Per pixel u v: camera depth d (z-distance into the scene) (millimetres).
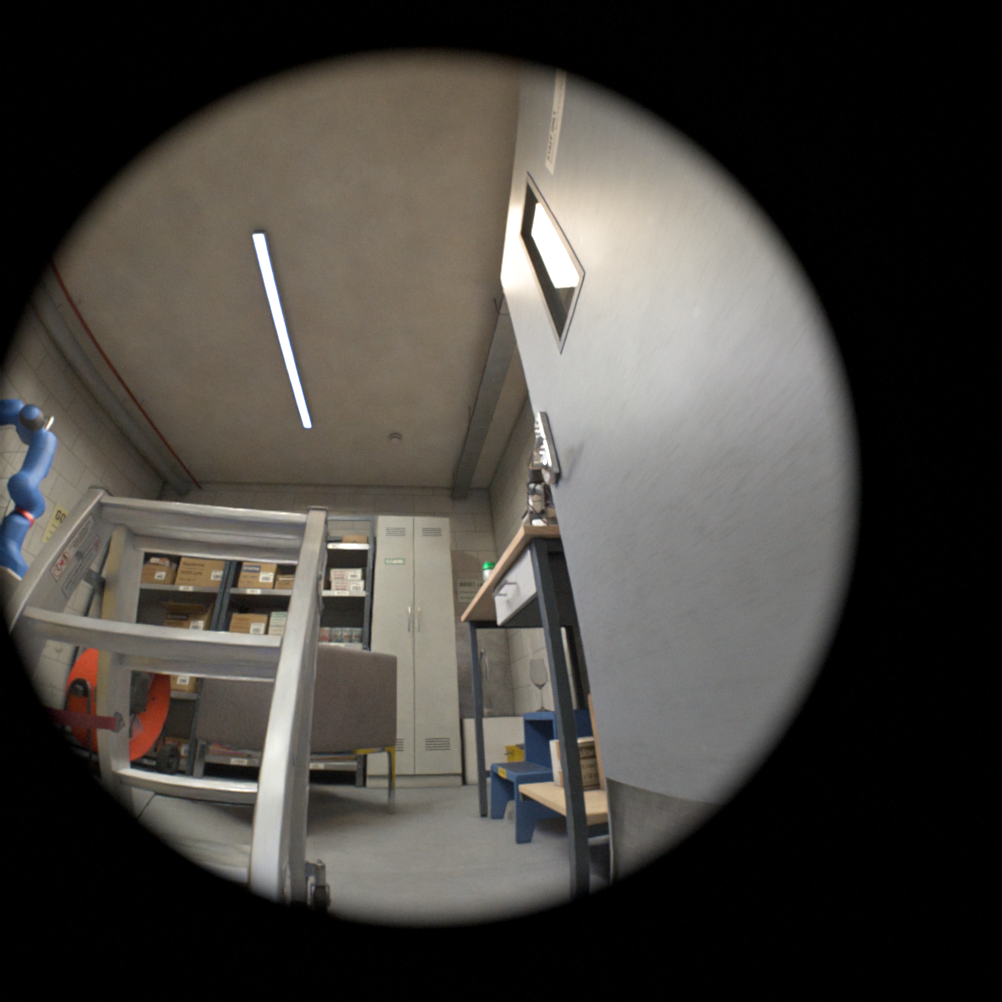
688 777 431
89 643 435
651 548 559
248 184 1600
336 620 3184
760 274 316
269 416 2989
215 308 2159
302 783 676
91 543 581
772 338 315
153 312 2144
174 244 1808
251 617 2795
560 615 1260
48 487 2278
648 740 545
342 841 1185
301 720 698
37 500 1259
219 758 2216
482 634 3198
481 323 2309
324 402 2870
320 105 1342
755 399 347
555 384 984
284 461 3514
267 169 1552
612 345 658
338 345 2432
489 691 2965
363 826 1382
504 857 1011
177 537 734
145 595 2919
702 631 436
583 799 735
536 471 1575
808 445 285
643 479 579
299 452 3400
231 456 3431
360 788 2177
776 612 321
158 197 1588
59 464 2378
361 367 2590
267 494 3767
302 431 3154
